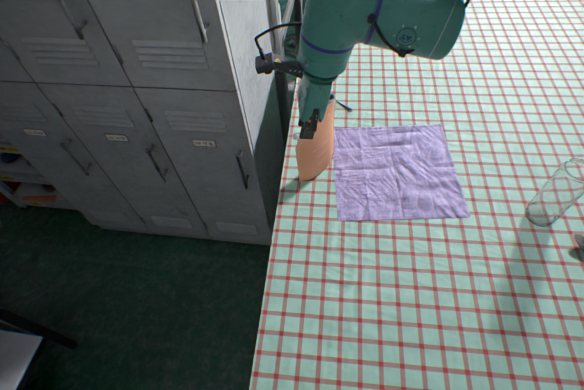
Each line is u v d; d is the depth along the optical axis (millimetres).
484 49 1264
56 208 1947
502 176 945
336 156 1019
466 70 1204
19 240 1842
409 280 798
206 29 804
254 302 1581
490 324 734
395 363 703
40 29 895
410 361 703
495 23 1352
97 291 1655
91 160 1327
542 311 743
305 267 831
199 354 1469
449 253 829
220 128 1092
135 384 1419
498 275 792
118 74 977
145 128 1140
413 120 1084
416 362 702
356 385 685
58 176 1452
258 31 1128
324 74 663
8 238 1853
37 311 1617
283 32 1398
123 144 1223
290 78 2473
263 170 1350
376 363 705
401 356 710
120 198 1527
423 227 873
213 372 1427
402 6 559
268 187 1465
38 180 1707
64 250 1792
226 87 961
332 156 1021
